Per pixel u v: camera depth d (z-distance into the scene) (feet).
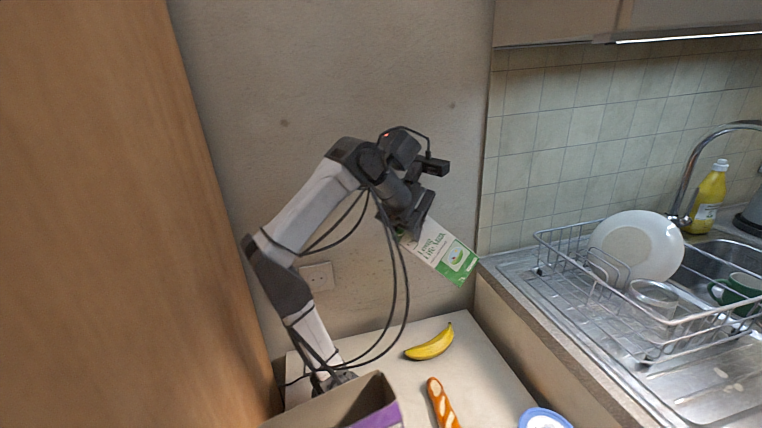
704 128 3.003
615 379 1.780
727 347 1.943
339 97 2.142
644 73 2.603
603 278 2.424
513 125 2.505
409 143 1.828
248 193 2.252
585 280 2.603
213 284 1.703
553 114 2.552
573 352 1.972
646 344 2.003
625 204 3.154
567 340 2.057
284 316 1.676
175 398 1.134
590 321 2.195
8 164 0.644
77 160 0.840
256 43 1.907
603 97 2.601
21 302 0.624
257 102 2.035
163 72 1.497
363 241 2.637
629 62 2.529
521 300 2.423
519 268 2.778
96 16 1.031
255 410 2.105
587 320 2.207
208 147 2.071
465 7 2.107
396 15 2.027
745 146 3.236
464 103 2.370
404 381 2.474
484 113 2.441
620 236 2.377
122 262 0.959
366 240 2.640
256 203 2.294
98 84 0.983
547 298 2.442
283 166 2.235
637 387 1.732
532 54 2.311
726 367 1.825
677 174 3.161
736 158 3.275
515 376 2.447
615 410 1.702
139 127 1.191
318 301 2.770
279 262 1.557
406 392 2.390
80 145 0.860
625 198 3.121
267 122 2.096
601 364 1.869
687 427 1.535
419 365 2.596
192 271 1.459
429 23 2.093
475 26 2.170
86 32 0.966
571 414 2.042
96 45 1.006
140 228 1.087
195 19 1.792
